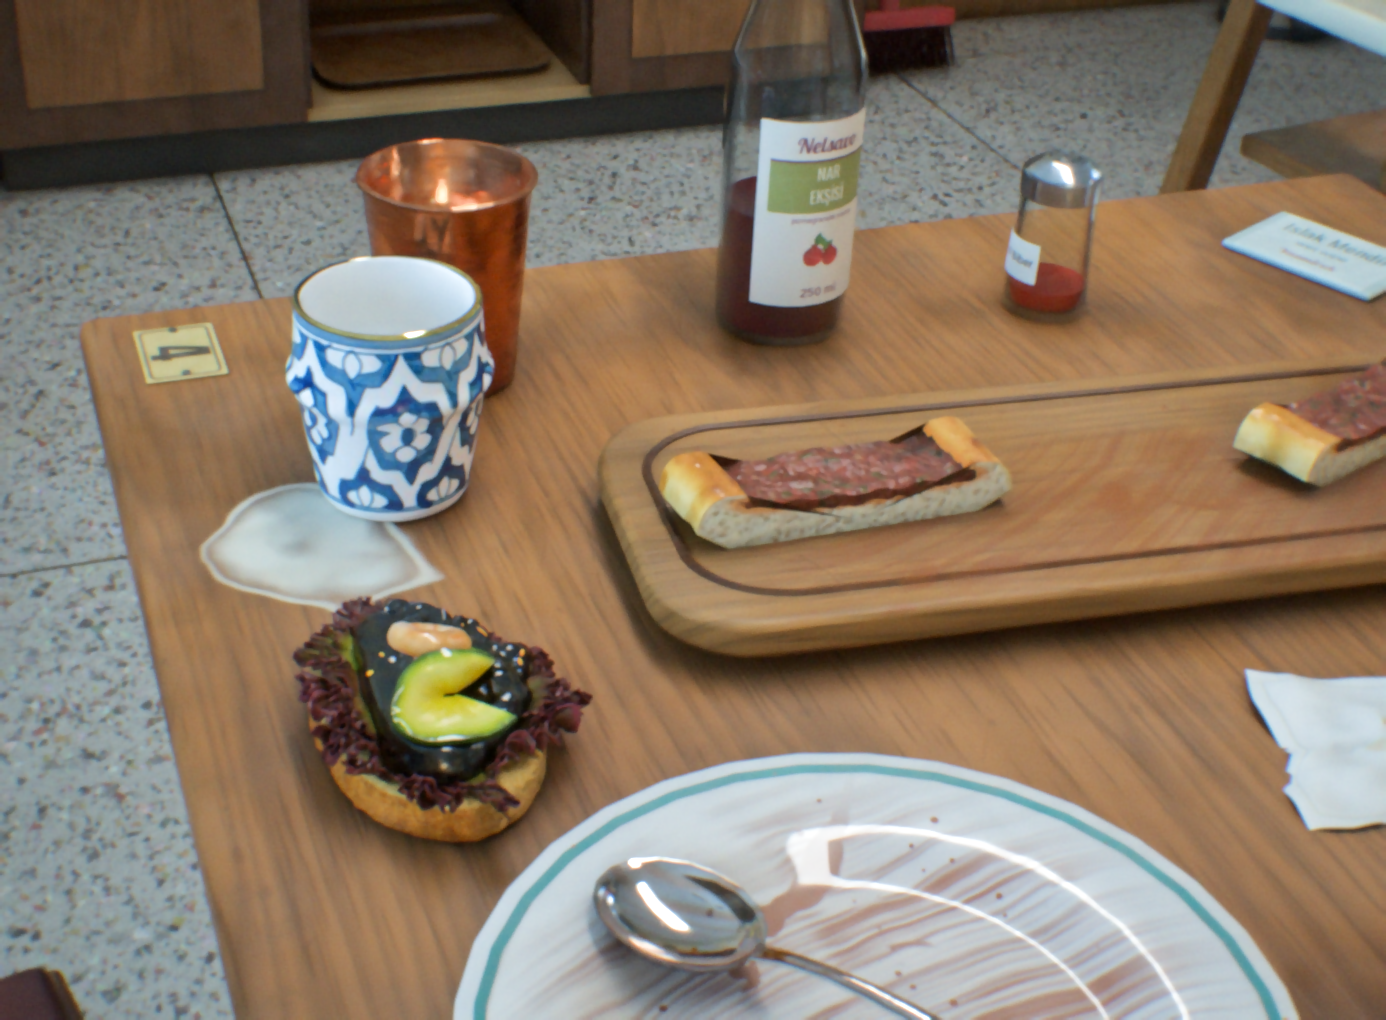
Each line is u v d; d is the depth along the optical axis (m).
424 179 0.854
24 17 2.654
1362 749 0.666
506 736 0.620
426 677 0.616
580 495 0.787
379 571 0.733
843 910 0.583
